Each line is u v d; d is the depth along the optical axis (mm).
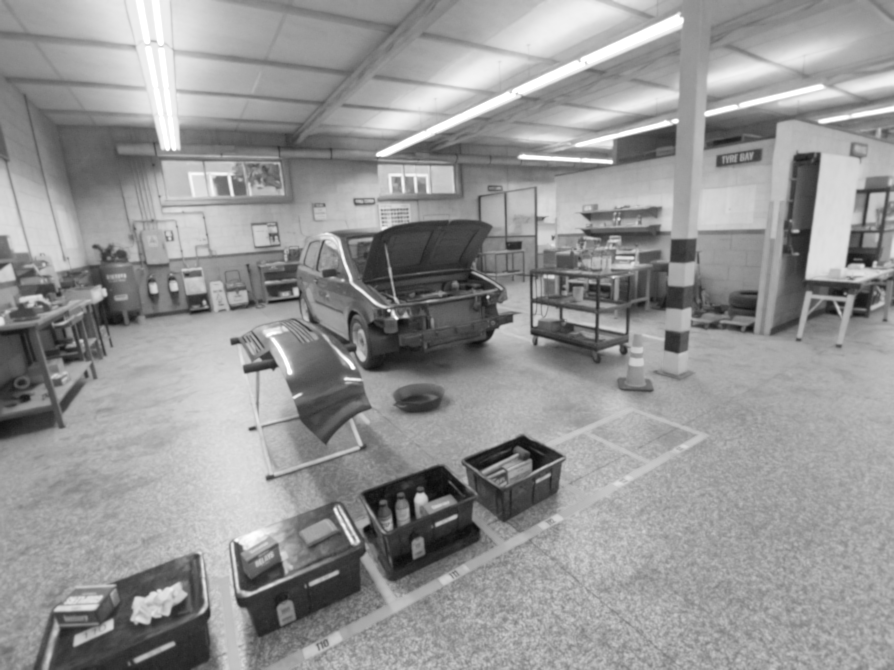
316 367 2263
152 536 2030
